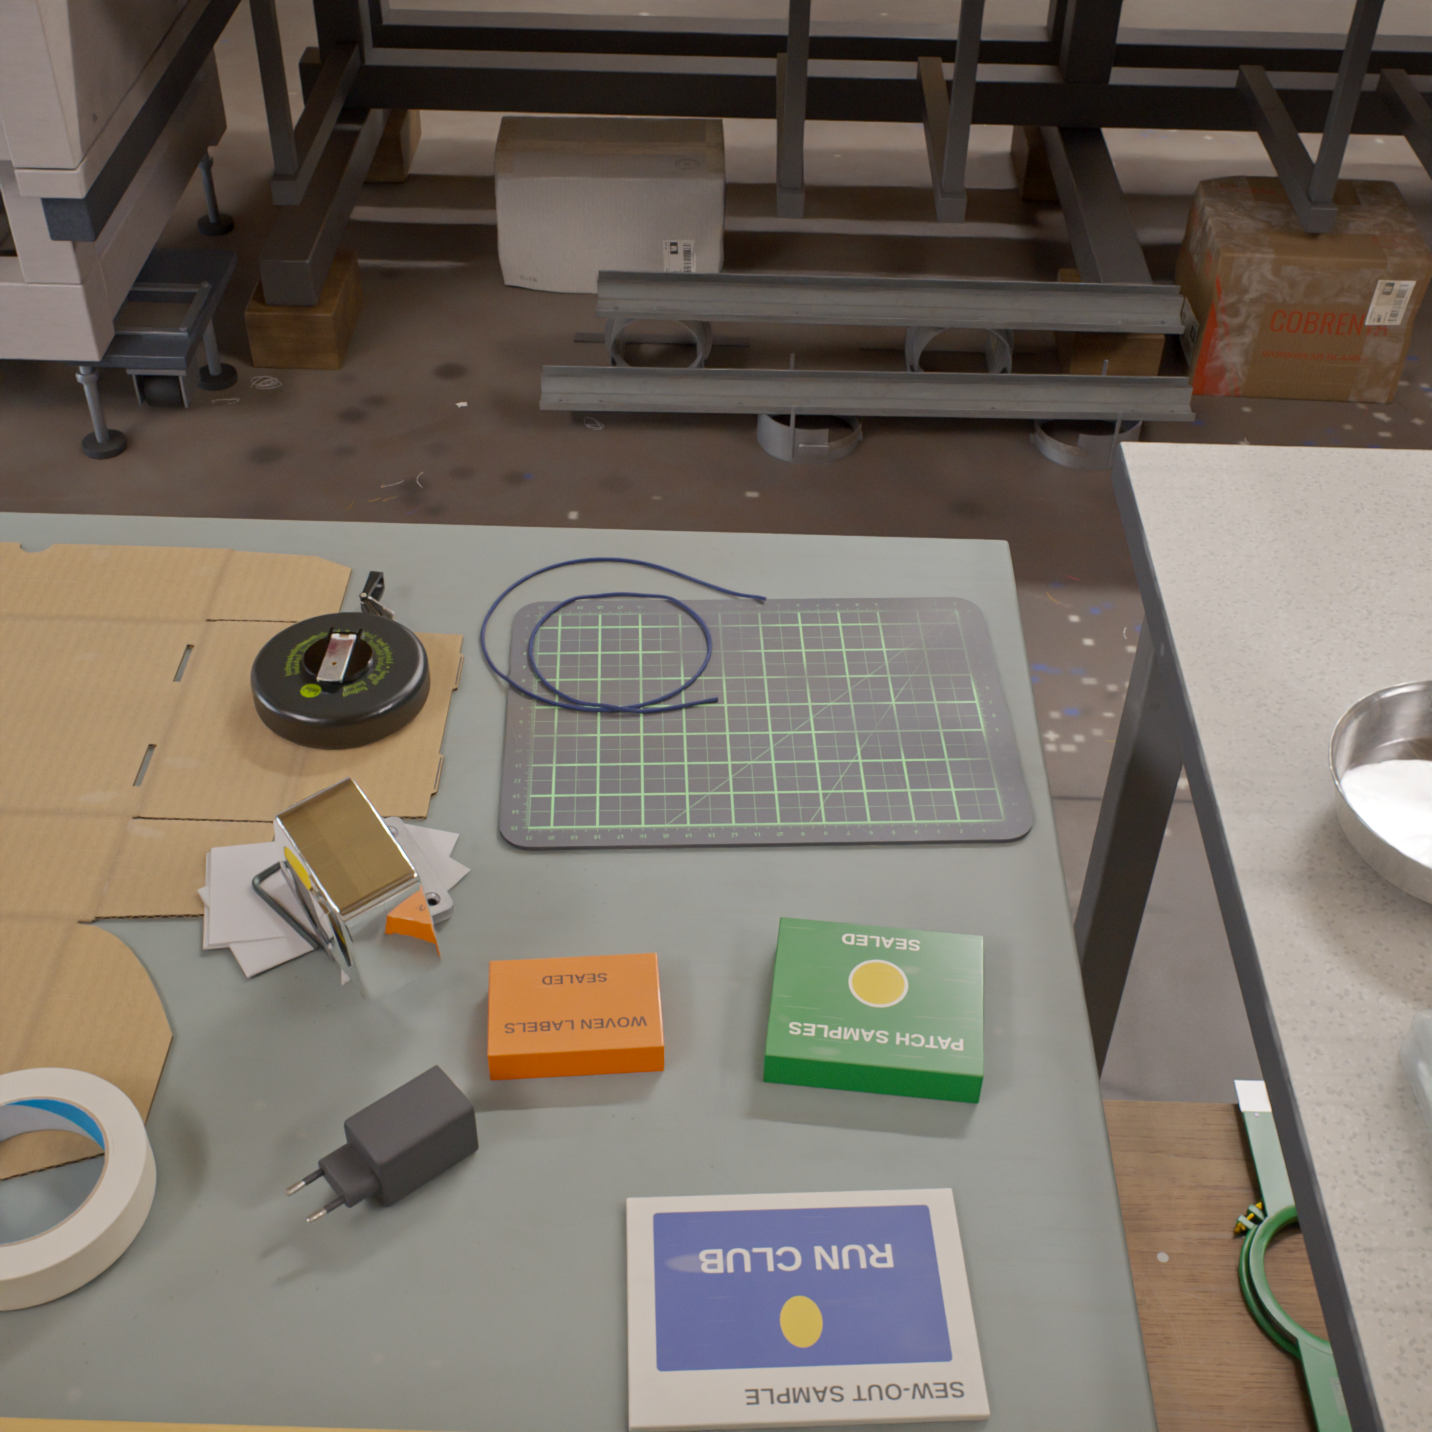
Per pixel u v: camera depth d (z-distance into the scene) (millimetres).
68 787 1015
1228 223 2761
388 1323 774
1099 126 3169
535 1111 858
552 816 1003
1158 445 1158
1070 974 928
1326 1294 723
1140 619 2415
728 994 914
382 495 2603
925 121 2937
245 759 1035
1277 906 857
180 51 2681
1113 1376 762
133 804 1006
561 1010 879
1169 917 2011
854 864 984
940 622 1140
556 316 3002
